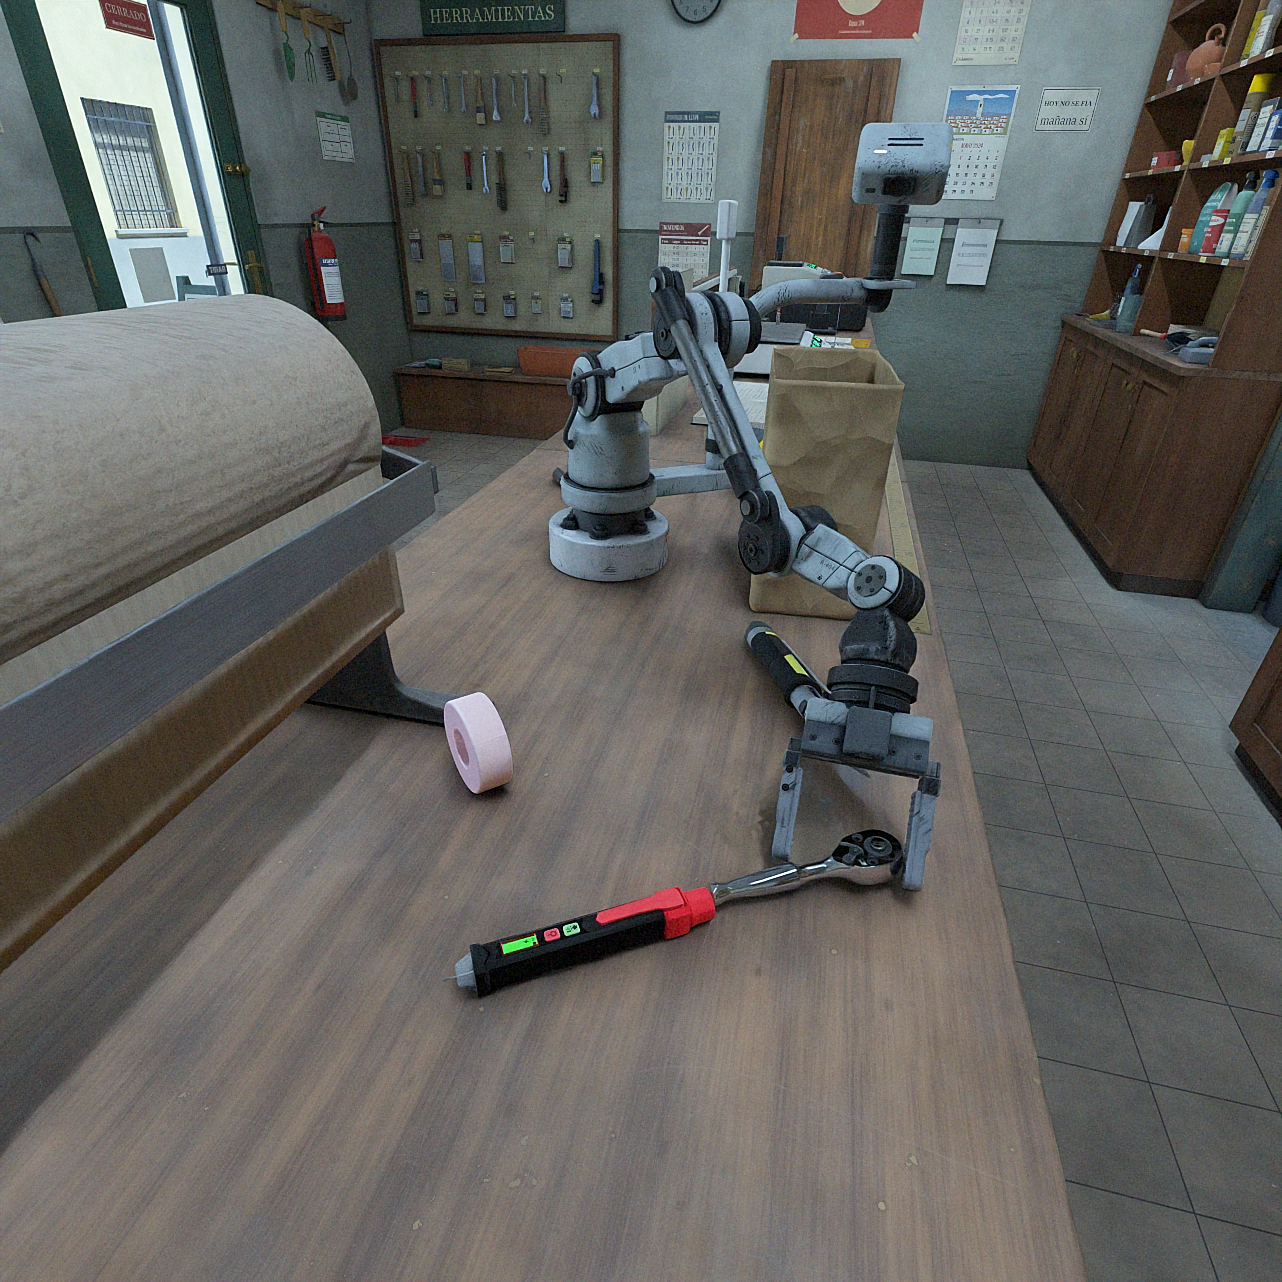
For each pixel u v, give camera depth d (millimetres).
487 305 4673
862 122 3737
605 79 3947
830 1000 401
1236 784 1968
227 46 3224
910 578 491
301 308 3895
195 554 335
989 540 3432
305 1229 307
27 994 394
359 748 579
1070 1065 1303
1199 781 1976
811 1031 385
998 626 2707
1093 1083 1277
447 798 532
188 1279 292
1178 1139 1202
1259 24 2655
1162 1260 1061
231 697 370
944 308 4115
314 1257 298
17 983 400
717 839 502
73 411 286
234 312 394
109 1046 371
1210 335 2974
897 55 3640
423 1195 318
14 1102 347
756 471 575
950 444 4451
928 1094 359
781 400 676
